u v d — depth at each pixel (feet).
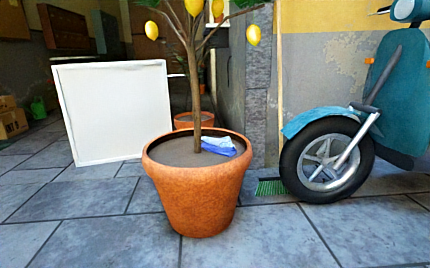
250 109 4.931
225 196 3.201
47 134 8.512
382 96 3.779
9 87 9.792
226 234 3.564
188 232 3.450
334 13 4.534
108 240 3.536
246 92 4.811
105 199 4.548
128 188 4.892
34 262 3.205
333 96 5.069
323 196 4.011
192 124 5.845
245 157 3.142
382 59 3.737
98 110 5.705
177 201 3.152
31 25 11.347
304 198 3.997
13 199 4.666
